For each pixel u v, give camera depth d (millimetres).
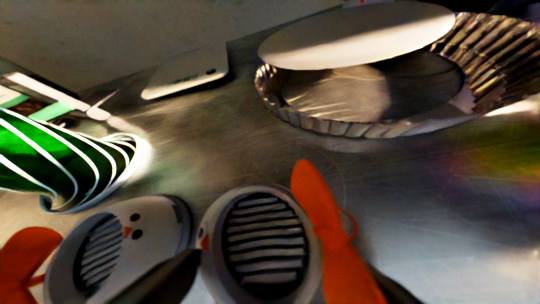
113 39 304
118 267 75
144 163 159
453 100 113
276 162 120
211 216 79
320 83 166
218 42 295
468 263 66
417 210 81
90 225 102
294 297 56
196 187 125
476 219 73
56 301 73
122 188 145
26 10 250
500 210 73
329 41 161
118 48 321
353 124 95
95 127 242
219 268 67
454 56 139
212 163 136
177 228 97
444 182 85
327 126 109
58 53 314
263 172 118
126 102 272
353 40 150
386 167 97
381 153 104
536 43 102
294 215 86
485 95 109
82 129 250
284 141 131
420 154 97
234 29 318
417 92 127
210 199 115
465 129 99
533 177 77
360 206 88
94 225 108
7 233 147
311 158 114
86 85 389
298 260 67
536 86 85
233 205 90
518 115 97
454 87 121
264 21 313
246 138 144
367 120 122
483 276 63
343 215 85
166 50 338
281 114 128
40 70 340
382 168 98
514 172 80
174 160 150
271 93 176
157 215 96
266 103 139
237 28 317
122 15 272
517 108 99
